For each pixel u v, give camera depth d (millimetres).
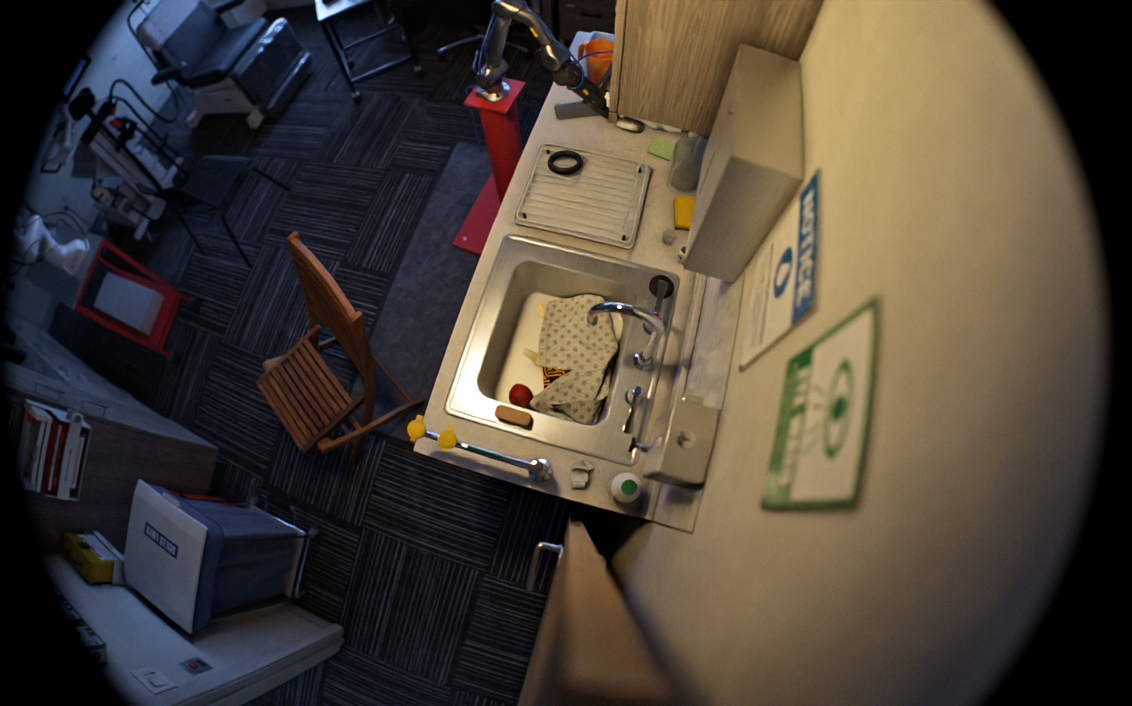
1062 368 129
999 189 188
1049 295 144
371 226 2528
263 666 1248
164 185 2504
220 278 2485
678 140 1552
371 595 1992
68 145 1573
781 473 454
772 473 478
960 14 204
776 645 332
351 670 1875
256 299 2432
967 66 209
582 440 1281
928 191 276
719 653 440
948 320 238
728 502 609
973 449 188
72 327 2458
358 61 2959
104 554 1133
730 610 464
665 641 653
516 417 1268
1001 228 187
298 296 2425
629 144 1549
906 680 166
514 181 1514
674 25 708
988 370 189
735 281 926
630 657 188
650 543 1055
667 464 765
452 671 1886
